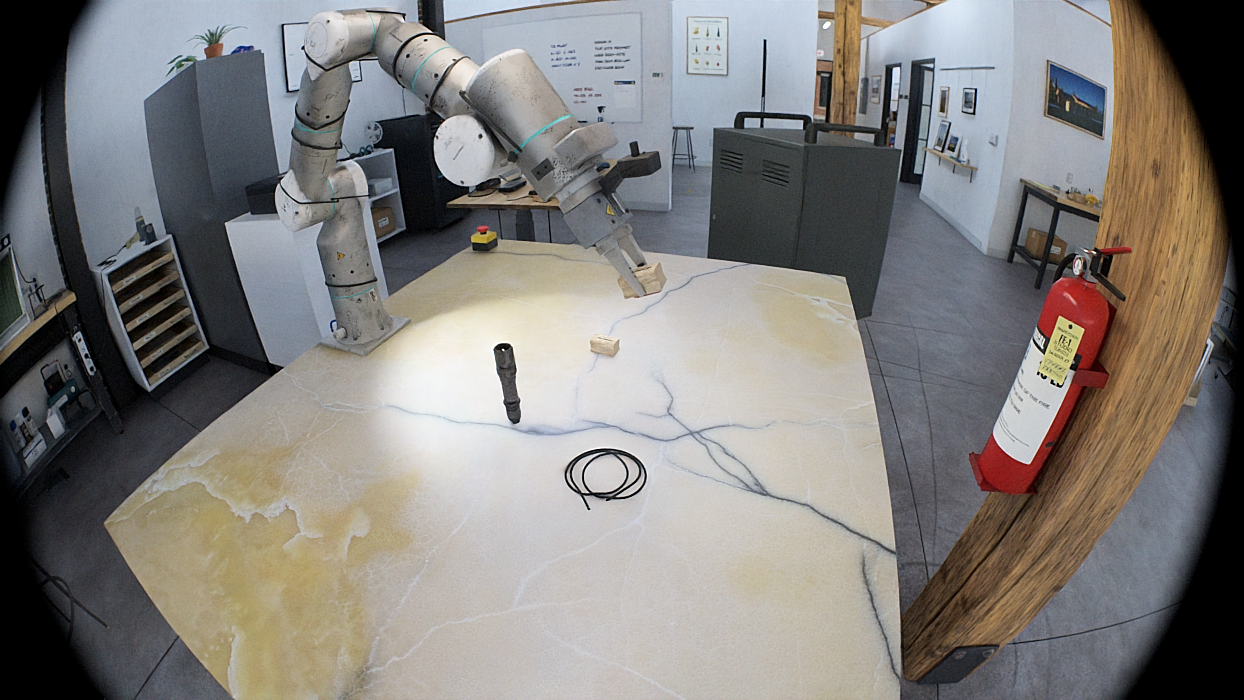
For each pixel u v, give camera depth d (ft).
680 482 2.332
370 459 2.461
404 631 1.590
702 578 1.841
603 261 5.001
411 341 3.618
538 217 15.876
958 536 4.439
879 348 8.144
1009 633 2.482
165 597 1.429
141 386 6.876
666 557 1.944
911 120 21.748
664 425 2.721
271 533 1.934
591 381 3.117
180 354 7.556
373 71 13.163
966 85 13.784
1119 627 2.487
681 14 20.818
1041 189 10.030
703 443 2.577
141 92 5.930
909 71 20.858
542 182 1.878
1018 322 8.967
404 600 1.719
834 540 1.948
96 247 5.851
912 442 5.927
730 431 2.654
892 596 1.644
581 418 2.791
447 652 1.531
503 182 9.483
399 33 2.096
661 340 3.557
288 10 9.202
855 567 1.804
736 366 3.231
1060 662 2.596
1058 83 9.297
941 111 16.624
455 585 1.807
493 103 1.761
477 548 1.984
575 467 2.442
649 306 4.054
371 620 1.614
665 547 1.991
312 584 1.721
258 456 2.413
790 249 6.571
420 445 2.578
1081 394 1.843
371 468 2.400
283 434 2.607
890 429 6.207
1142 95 1.056
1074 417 1.905
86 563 3.255
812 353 3.350
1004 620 2.423
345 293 3.350
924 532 4.587
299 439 2.575
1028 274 11.790
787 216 6.456
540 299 4.220
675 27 21.259
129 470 5.088
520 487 2.318
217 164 5.789
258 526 1.958
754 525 2.069
